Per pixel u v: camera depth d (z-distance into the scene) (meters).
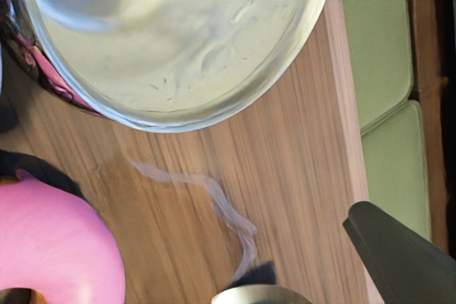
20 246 0.269
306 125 0.374
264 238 0.391
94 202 0.323
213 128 0.343
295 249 0.408
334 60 0.367
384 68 0.804
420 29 0.822
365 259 0.072
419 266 0.065
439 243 1.014
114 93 0.284
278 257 0.403
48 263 0.279
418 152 0.895
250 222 0.381
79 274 0.289
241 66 0.291
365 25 0.762
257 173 0.370
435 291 0.062
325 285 0.436
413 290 0.064
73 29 0.285
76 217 0.282
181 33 0.300
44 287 0.290
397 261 0.068
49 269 0.281
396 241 0.069
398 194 0.905
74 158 0.310
